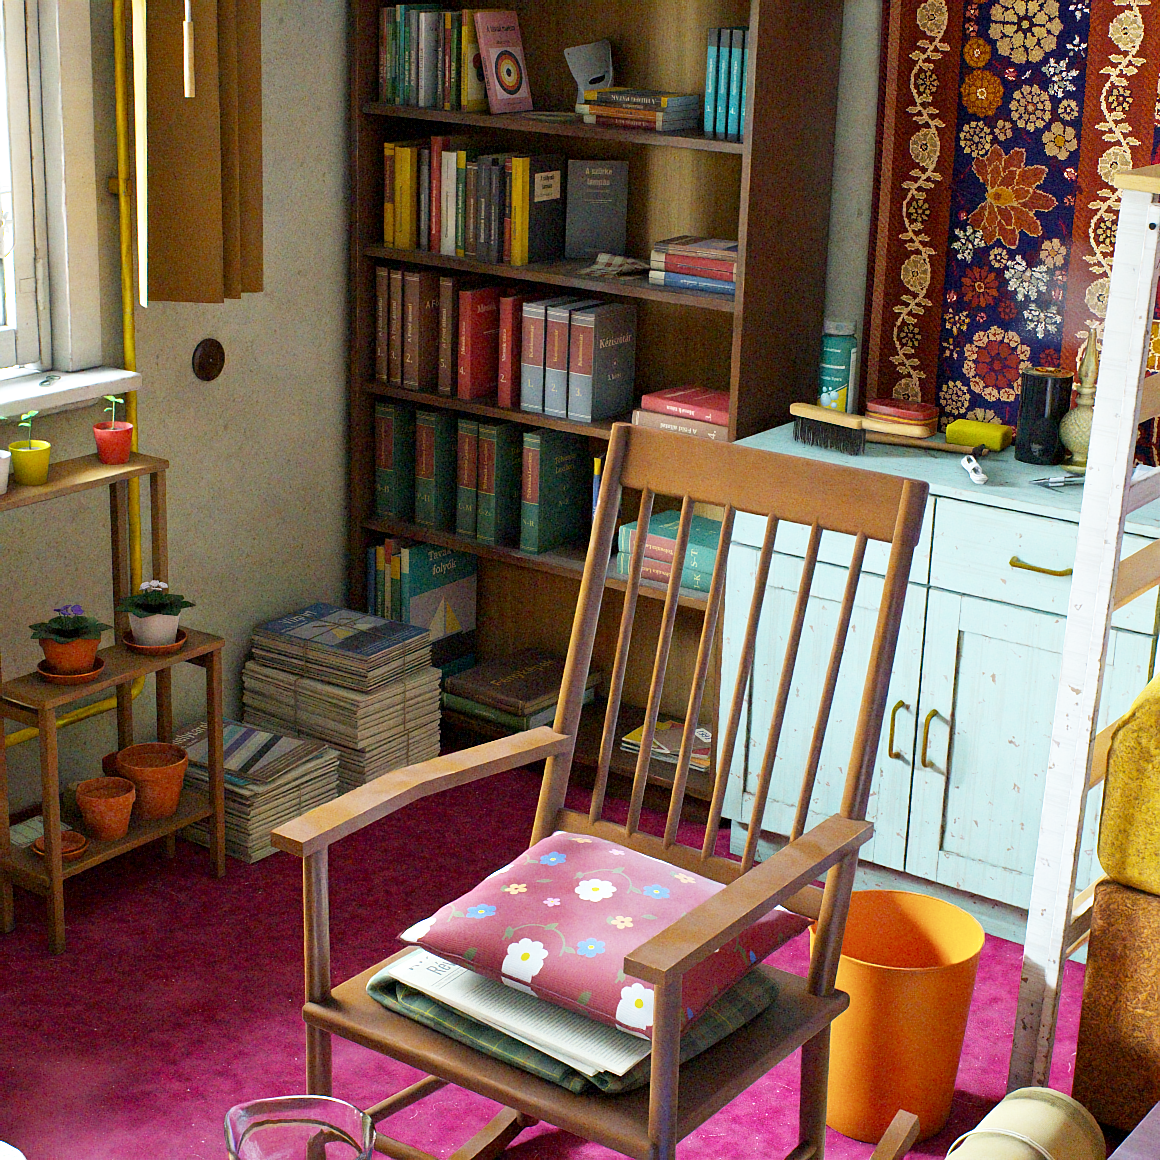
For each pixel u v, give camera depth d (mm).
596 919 2612
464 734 4549
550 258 4275
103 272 3889
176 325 4063
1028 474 3714
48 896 3617
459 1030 2596
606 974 2514
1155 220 2779
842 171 4057
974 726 3695
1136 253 2828
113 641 4093
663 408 4111
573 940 2573
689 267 4006
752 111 3776
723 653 3955
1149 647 3471
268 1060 3341
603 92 4028
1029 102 3793
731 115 3846
